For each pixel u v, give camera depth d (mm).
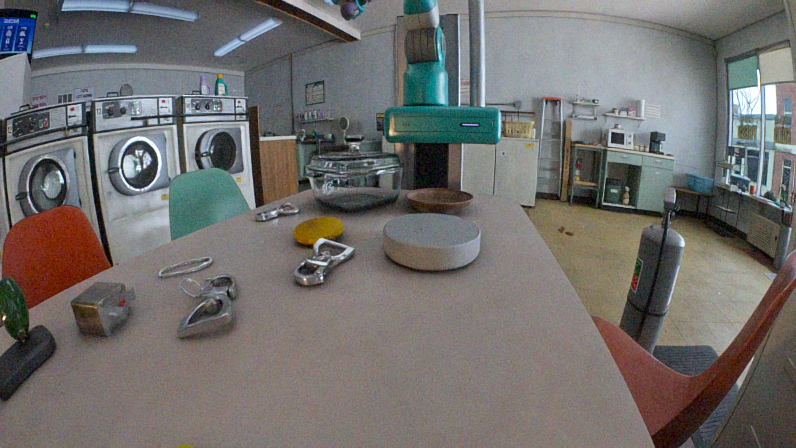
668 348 918
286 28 4559
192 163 1722
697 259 1733
